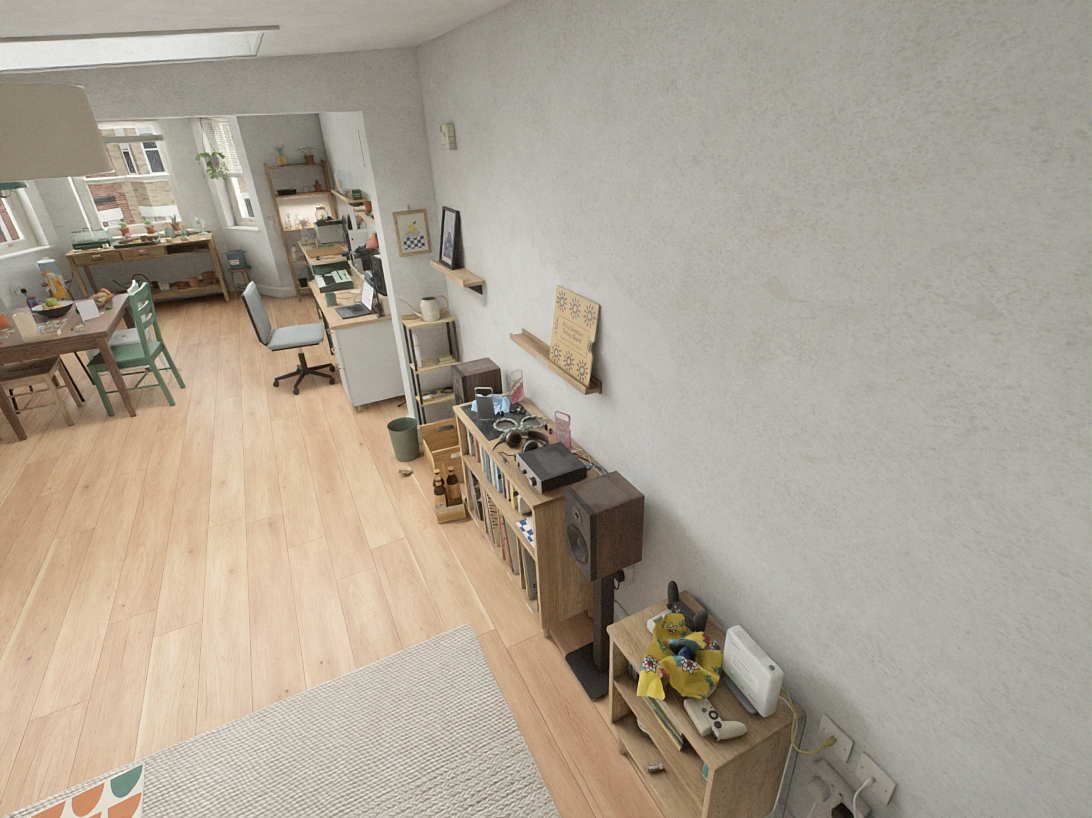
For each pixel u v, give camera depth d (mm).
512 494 2397
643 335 1759
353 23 2044
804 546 1362
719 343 1457
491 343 3102
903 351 1024
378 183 3206
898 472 1091
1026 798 1021
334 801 1882
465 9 2019
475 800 1866
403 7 1838
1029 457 883
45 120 1386
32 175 1392
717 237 1372
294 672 2343
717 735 1391
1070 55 729
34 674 2384
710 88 1278
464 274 3065
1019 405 878
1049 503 874
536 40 1904
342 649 2437
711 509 1662
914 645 1153
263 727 2126
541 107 1983
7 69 2227
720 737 1394
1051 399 839
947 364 960
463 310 3425
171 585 2821
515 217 2409
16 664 2433
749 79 1179
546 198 2115
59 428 4392
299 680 2309
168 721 2170
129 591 2796
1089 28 708
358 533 3124
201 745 2072
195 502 3445
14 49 2214
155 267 7391
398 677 2293
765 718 1452
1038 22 749
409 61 3040
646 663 1591
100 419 4503
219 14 1631
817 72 1042
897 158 952
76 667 2407
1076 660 893
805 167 1111
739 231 1304
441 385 3894
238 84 2744
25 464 3926
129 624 2607
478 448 2742
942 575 1061
